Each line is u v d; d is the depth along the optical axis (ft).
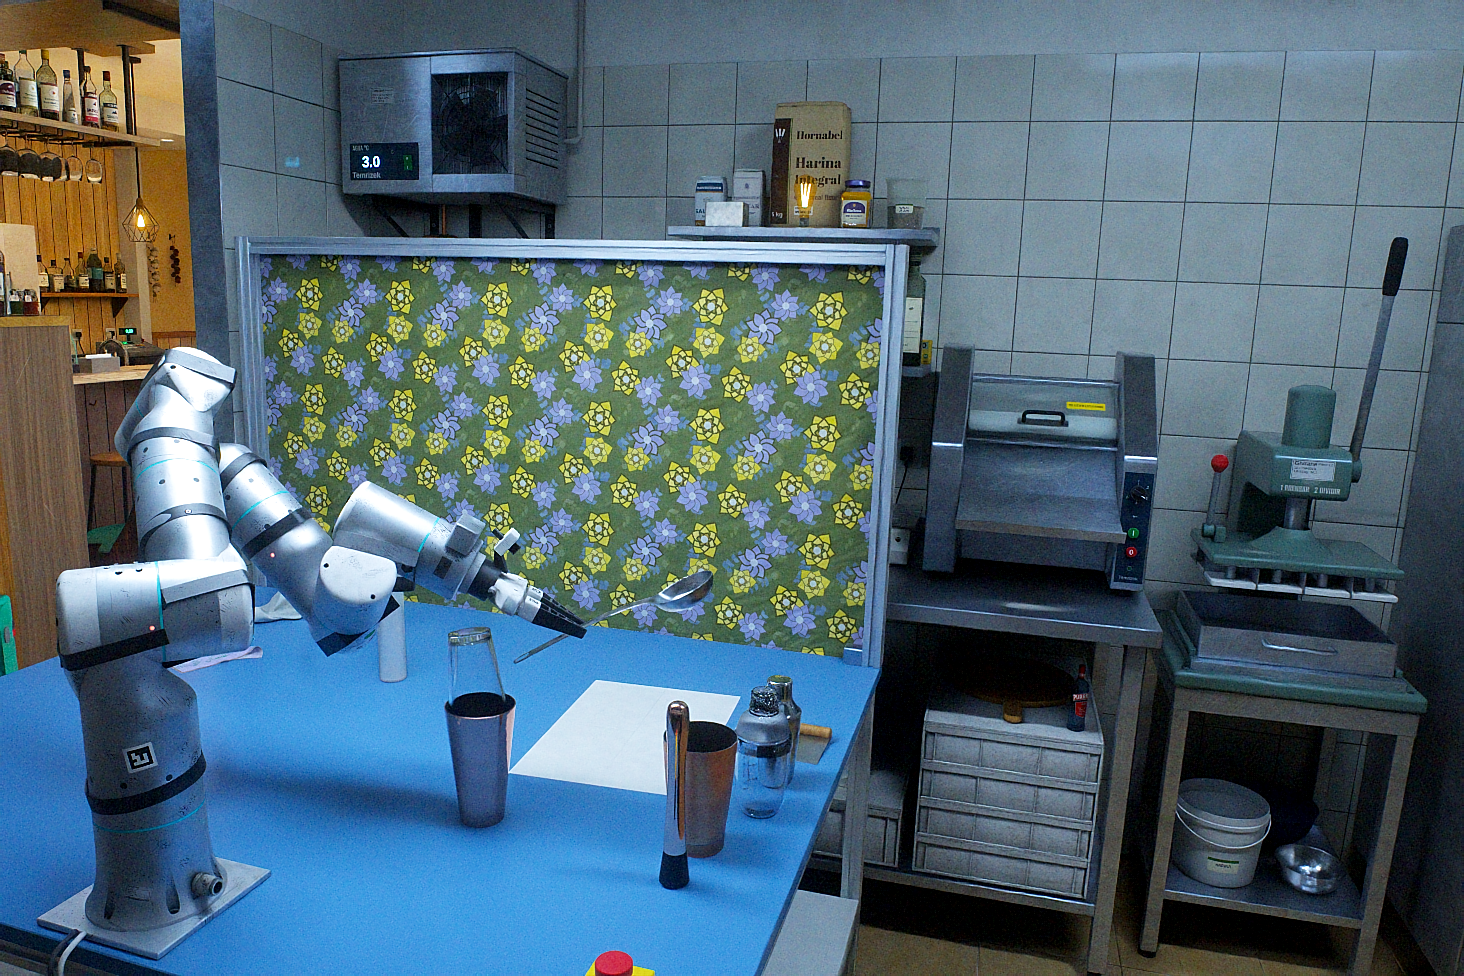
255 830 4.593
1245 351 8.496
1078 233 8.693
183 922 3.848
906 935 8.086
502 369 7.517
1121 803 7.241
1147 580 9.043
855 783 7.134
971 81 8.710
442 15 9.908
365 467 8.013
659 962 3.782
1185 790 8.309
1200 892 7.725
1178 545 8.916
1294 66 8.026
